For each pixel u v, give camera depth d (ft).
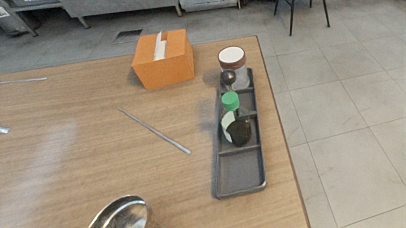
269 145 1.454
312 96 4.851
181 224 1.127
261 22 7.363
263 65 2.076
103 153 1.423
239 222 1.131
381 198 3.302
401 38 6.558
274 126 1.565
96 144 1.472
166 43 1.886
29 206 1.196
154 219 1.045
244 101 1.722
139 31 6.988
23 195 1.238
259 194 1.230
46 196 1.233
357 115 4.454
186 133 1.529
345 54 5.990
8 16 6.539
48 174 1.325
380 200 3.282
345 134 4.128
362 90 4.974
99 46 6.390
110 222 1.009
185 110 1.681
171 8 8.227
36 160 1.392
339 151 3.873
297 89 5.016
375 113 4.488
